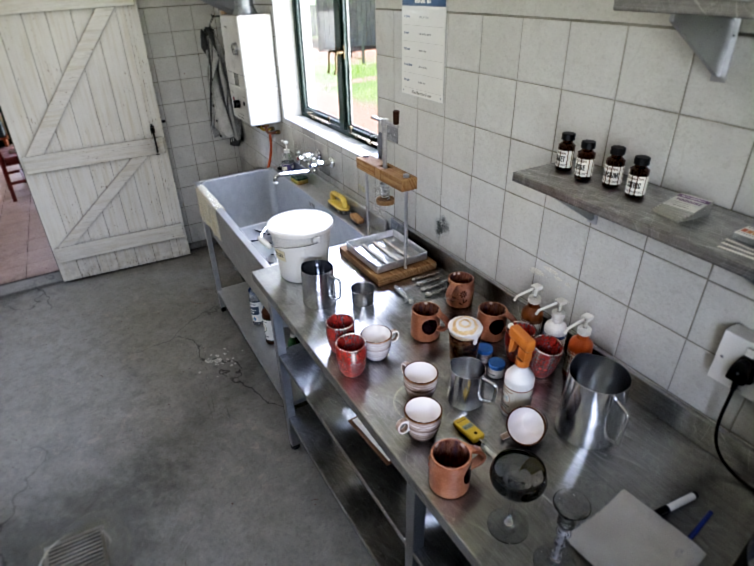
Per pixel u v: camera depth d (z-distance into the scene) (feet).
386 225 7.064
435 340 4.849
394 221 6.719
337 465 6.439
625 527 3.097
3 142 23.345
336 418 5.622
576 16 3.679
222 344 9.754
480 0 4.453
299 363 6.449
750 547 2.590
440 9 4.908
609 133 3.715
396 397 4.201
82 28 9.843
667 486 3.375
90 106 10.530
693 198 3.063
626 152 3.638
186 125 11.920
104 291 11.564
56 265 12.728
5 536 6.314
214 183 9.431
